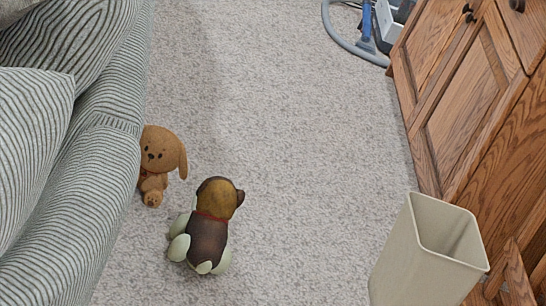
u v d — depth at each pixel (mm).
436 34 4399
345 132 4328
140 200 3512
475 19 4098
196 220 3311
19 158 1869
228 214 3334
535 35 3647
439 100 4196
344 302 3520
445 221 3586
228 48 4475
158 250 3362
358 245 3786
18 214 1883
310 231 3740
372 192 4075
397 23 4930
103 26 2390
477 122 3824
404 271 3377
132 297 3163
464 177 3781
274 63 4528
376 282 3561
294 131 4187
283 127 4179
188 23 4504
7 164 1841
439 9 4455
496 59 3874
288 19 4880
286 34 4764
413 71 4489
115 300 3127
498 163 3756
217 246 3280
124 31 2453
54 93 1976
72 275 2003
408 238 3418
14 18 2334
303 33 4833
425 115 4238
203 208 3319
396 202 4086
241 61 4435
